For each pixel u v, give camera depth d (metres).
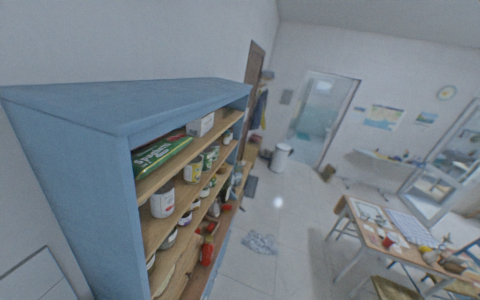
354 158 3.640
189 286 0.870
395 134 3.244
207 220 1.236
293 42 3.105
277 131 3.877
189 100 0.427
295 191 3.160
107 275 0.492
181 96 0.449
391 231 1.659
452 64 2.644
